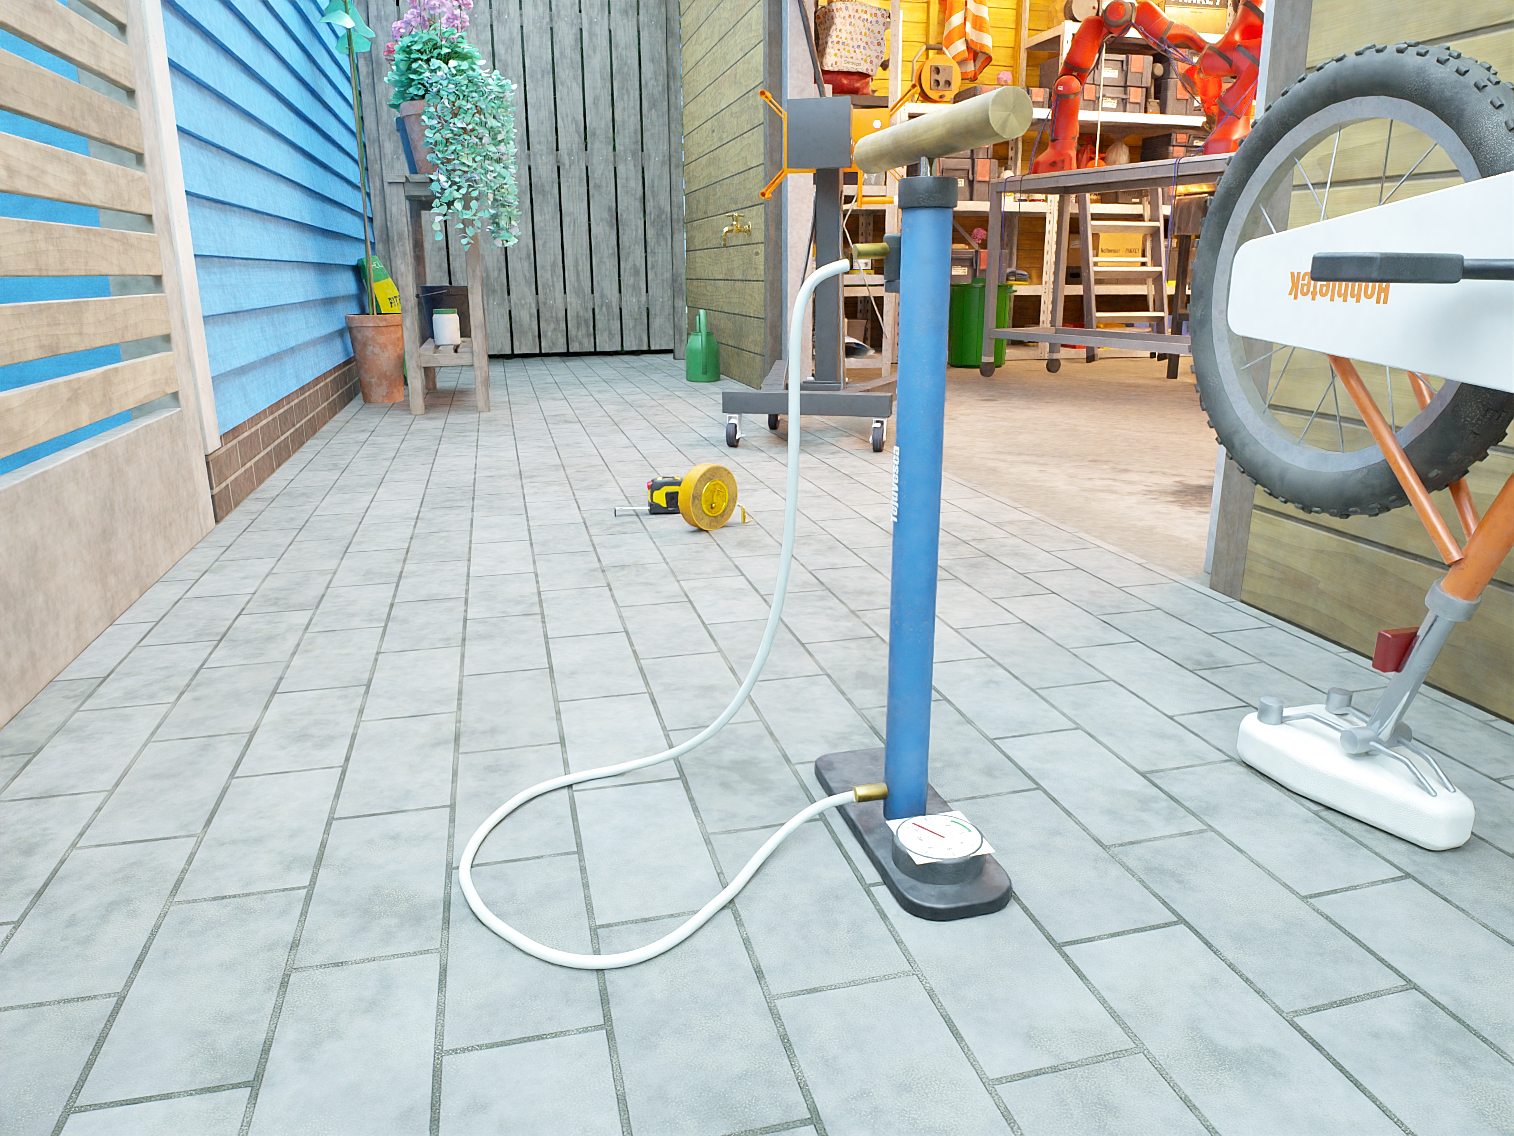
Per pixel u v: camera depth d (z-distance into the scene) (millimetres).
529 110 4935
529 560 1683
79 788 937
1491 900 751
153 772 968
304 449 2781
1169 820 873
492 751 1011
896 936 725
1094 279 5353
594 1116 569
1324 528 1280
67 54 1346
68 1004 653
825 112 2605
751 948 713
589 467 2479
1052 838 848
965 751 1004
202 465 1861
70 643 1247
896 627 801
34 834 857
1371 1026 627
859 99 3738
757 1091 586
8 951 705
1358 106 833
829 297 2883
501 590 1525
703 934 729
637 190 5161
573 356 5770
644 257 5261
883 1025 638
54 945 712
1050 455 2598
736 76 4002
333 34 4048
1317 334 833
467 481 2326
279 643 1311
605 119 5031
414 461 2582
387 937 726
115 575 1410
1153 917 741
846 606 1441
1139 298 5950
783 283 3763
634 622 1382
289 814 893
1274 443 963
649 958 700
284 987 673
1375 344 777
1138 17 3914
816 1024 640
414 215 4002
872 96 3746
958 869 758
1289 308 861
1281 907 750
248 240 2351
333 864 816
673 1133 557
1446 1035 617
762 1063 608
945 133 653
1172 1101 574
